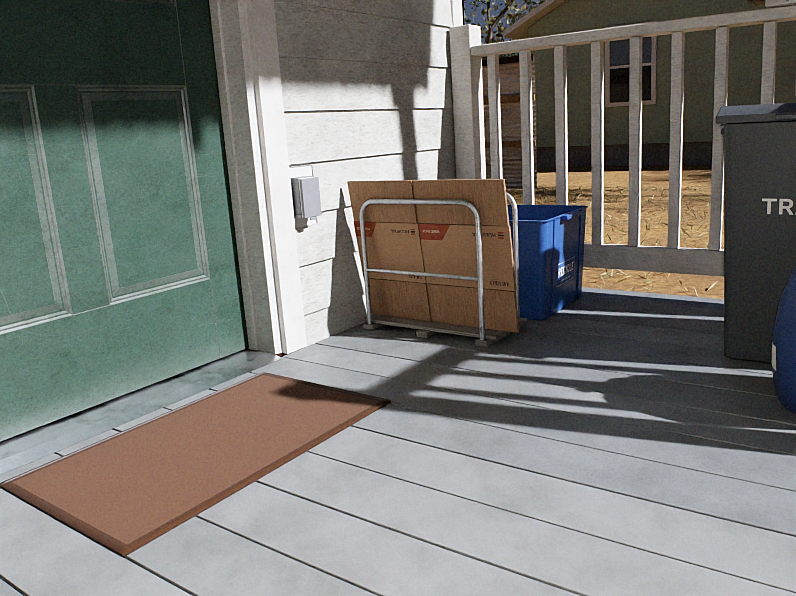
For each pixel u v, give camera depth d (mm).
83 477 1332
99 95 1623
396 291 2220
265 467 1332
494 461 1314
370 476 1286
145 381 1796
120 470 1353
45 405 1579
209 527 1145
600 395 1592
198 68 1840
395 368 1867
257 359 1988
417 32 2452
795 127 1537
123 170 1692
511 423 1475
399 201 2057
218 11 1831
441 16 2559
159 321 1815
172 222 1824
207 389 1797
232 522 1158
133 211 1725
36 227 1528
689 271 2310
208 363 1975
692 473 1214
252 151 1889
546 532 1071
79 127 1585
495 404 1581
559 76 2420
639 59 2249
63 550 1099
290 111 1985
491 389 1674
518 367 1810
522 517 1117
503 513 1132
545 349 1940
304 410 1600
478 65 2626
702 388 1588
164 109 1770
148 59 1715
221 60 1863
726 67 2106
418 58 2463
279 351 2041
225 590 979
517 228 2111
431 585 964
